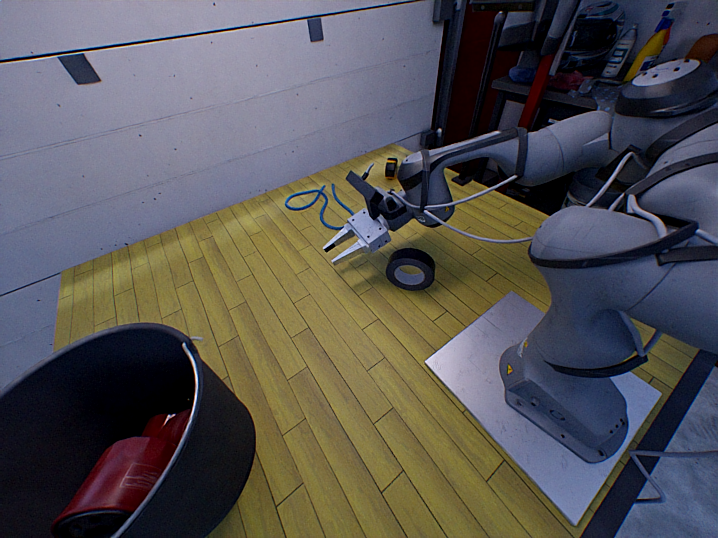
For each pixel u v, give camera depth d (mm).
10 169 826
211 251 929
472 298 729
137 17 799
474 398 550
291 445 526
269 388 602
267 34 994
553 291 384
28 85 758
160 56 870
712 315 266
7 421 368
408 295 749
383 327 687
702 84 383
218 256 909
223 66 974
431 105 1650
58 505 403
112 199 1007
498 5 736
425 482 475
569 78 1247
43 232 951
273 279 823
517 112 2121
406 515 448
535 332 479
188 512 351
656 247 282
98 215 1011
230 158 1161
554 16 1010
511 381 536
